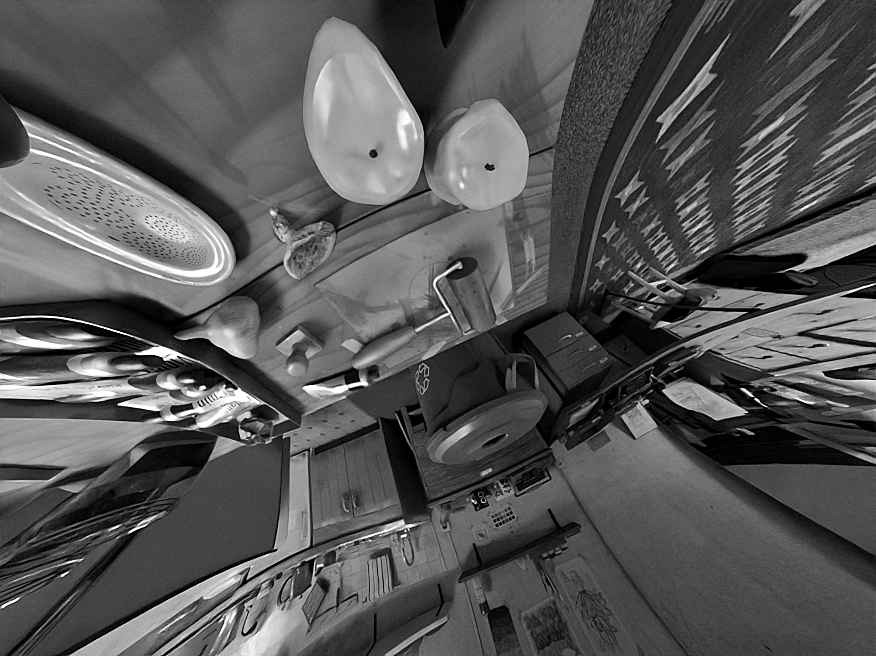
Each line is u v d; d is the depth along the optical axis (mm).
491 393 809
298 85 135
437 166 155
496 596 1380
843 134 1358
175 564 603
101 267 171
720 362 1540
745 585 1250
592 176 946
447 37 127
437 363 996
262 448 959
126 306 189
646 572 1290
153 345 211
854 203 1782
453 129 128
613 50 707
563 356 1381
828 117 1236
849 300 1593
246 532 742
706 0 745
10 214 141
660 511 1402
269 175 154
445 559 1589
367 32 132
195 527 640
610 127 832
